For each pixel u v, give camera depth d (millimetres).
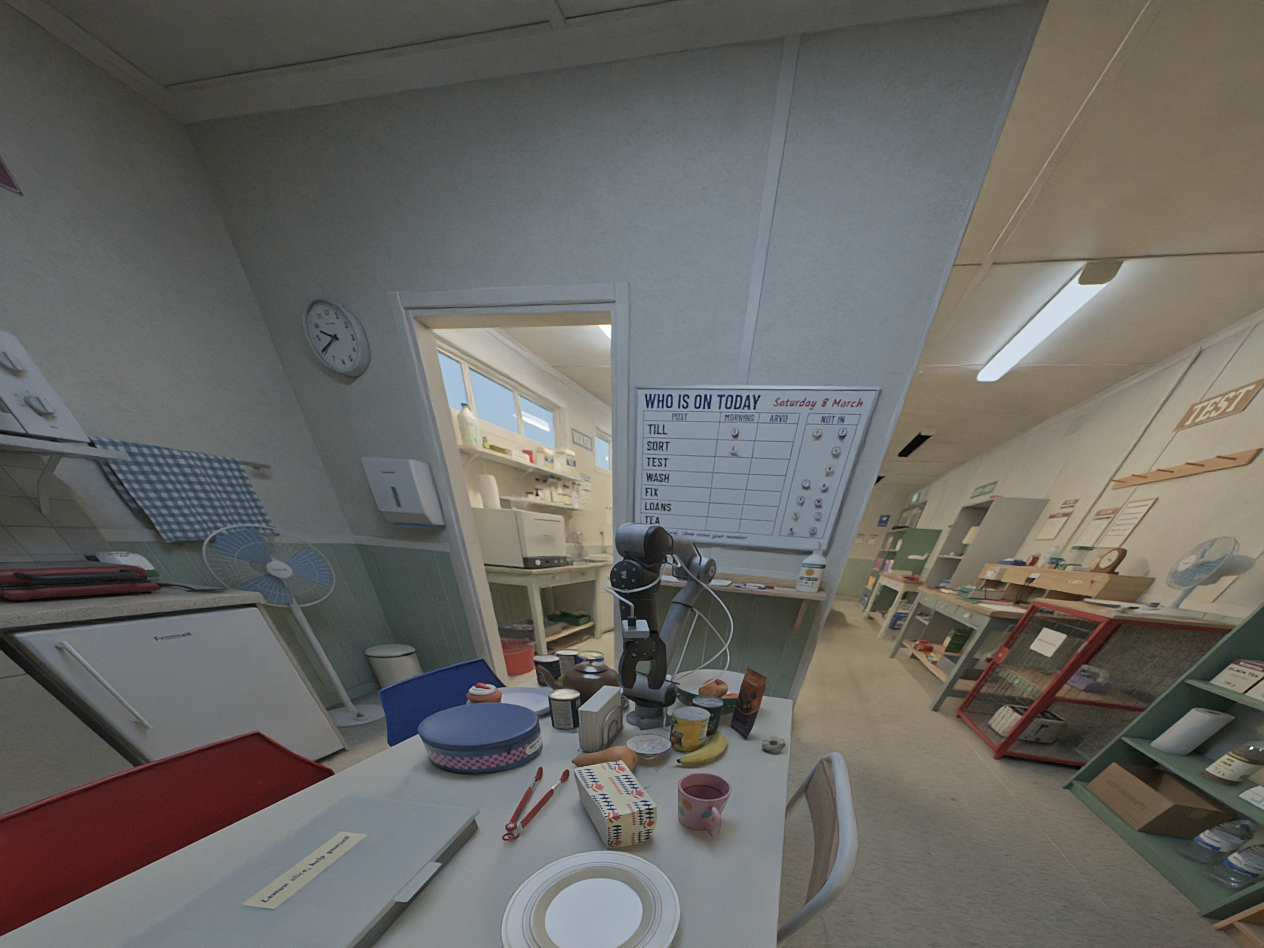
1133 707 1893
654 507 1697
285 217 1405
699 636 2032
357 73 1153
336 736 1773
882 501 8407
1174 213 1423
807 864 1396
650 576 660
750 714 844
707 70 1032
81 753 1116
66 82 1123
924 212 1089
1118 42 974
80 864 523
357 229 1380
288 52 1125
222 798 659
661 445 1553
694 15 973
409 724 964
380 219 1351
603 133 1133
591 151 1157
